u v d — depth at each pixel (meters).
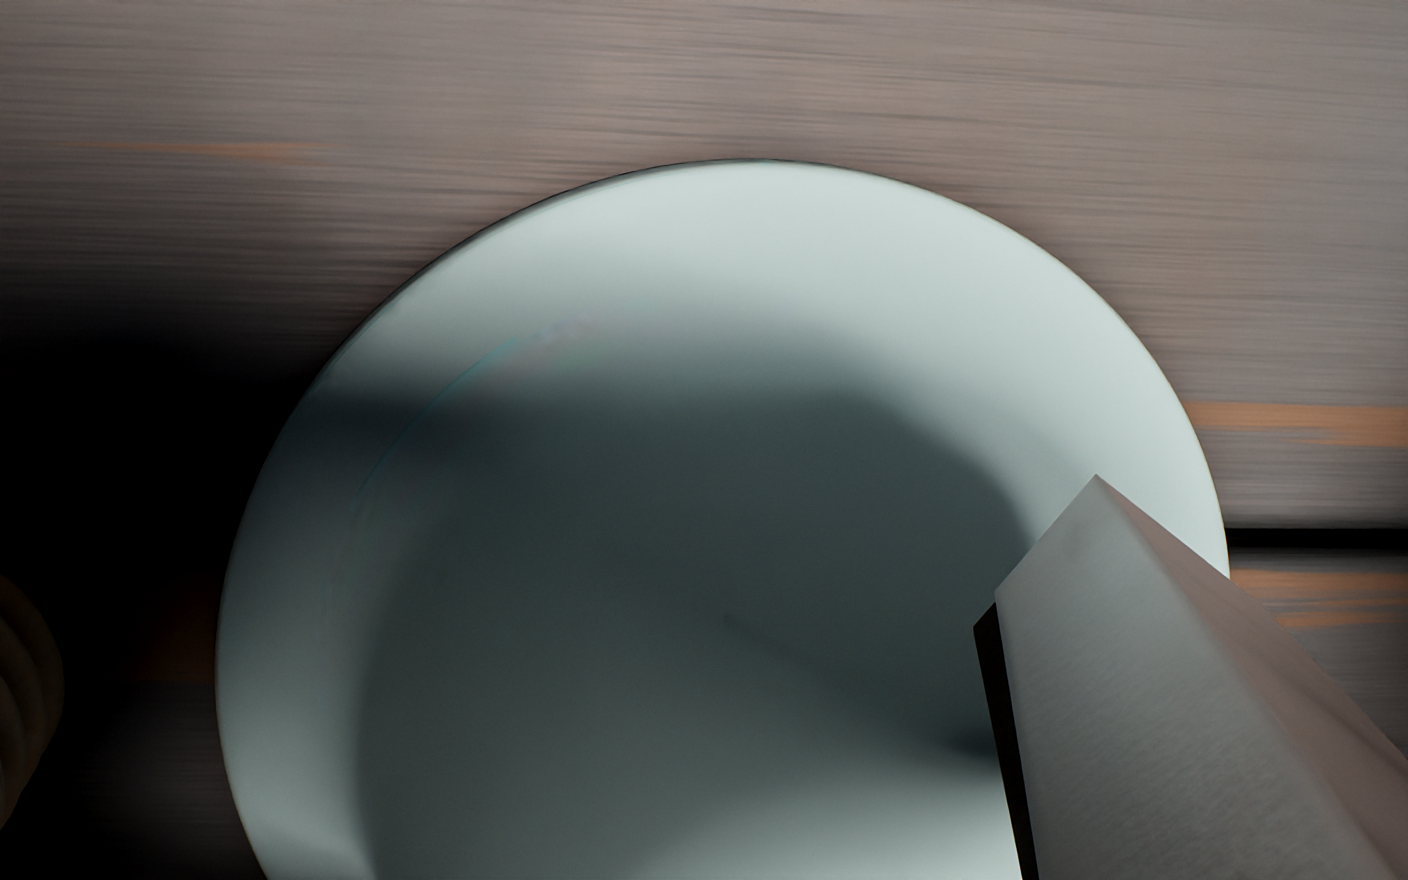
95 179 0.106
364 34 0.106
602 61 0.109
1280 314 0.121
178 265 0.108
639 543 0.085
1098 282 0.119
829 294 0.106
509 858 0.074
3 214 0.106
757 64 0.111
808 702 0.070
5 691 0.101
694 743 0.070
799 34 0.110
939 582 0.078
